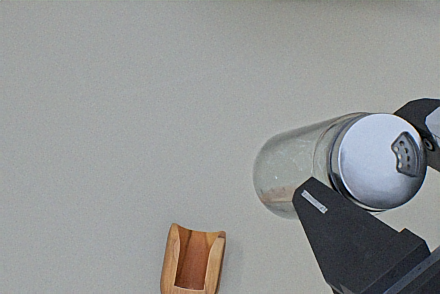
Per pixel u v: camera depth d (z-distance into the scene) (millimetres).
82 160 723
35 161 721
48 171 720
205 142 729
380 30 759
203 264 698
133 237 708
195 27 754
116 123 731
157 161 724
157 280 700
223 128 733
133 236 708
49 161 722
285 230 713
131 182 719
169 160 725
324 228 510
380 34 758
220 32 754
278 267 705
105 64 744
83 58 745
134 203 715
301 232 713
